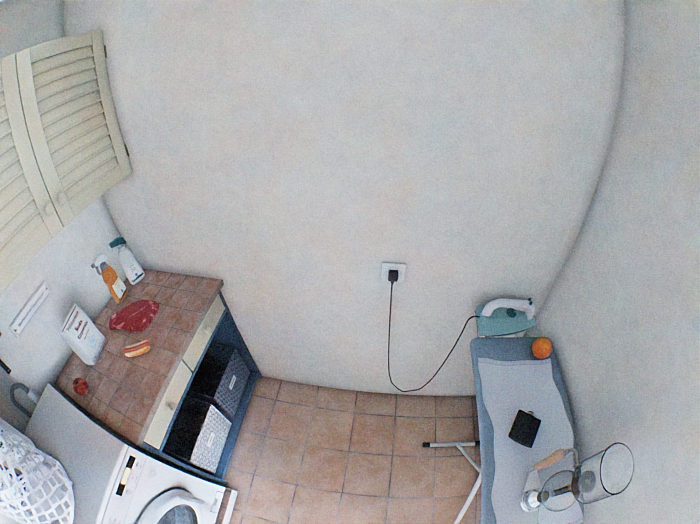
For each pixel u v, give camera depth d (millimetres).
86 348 742
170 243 1092
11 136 326
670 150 290
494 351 848
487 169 706
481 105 602
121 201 988
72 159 588
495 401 705
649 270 402
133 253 1190
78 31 494
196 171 854
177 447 1185
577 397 622
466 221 820
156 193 935
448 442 1318
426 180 764
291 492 1141
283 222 934
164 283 1149
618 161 513
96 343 808
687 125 207
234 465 1243
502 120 611
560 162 633
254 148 781
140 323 938
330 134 726
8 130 306
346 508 1069
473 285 974
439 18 486
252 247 1026
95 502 339
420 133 684
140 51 588
